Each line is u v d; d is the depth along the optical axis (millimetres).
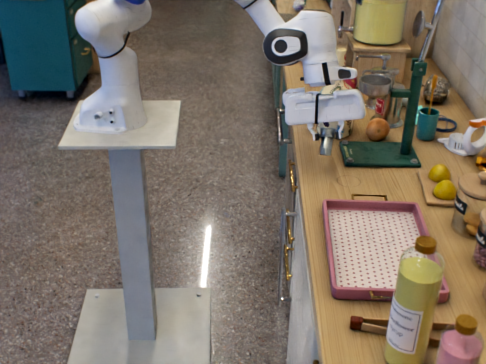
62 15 4065
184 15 6285
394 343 1090
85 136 1912
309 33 1539
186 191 3389
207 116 4222
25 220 3126
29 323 2504
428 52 2560
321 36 1535
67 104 4355
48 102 4379
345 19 3079
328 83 1560
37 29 4112
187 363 2319
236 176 3536
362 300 1277
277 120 2446
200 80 4782
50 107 4307
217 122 4144
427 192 1622
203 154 3756
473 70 2079
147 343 2402
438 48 2464
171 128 1970
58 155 3715
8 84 4651
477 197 1409
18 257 2869
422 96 2204
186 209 3236
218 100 4458
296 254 1738
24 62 4225
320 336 1188
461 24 2203
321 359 1148
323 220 1510
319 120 1604
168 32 5797
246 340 2443
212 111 4294
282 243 1774
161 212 3208
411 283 1015
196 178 3510
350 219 1518
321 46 1540
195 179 3500
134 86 1918
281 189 3423
